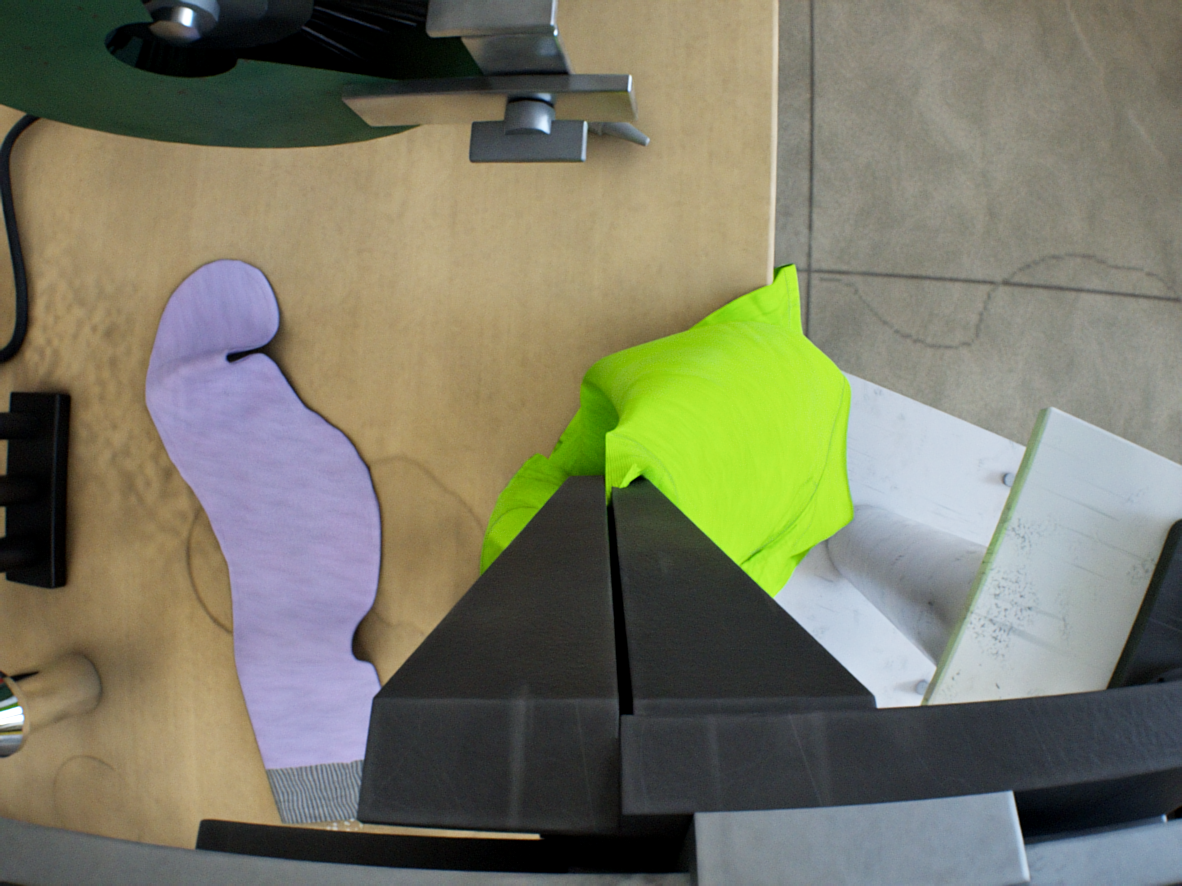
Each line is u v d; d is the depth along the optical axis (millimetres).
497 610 83
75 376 391
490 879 54
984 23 1090
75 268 392
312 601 368
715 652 72
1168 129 1051
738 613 82
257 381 373
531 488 295
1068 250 1075
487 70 237
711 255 349
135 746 385
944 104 1099
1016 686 336
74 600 390
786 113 1129
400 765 59
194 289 378
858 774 54
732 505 226
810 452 293
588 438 330
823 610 1106
